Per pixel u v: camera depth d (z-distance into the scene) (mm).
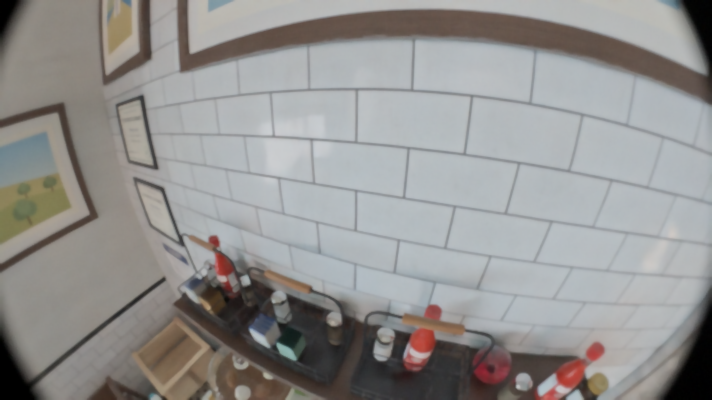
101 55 540
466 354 393
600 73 175
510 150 261
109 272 776
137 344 872
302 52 315
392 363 387
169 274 1027
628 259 222
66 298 548
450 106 272
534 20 173
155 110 523
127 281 868
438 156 302
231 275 510
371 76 295
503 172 275
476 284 352
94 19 524
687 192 145
